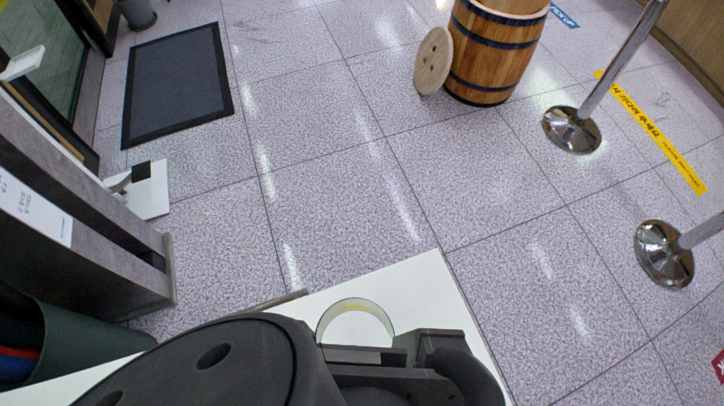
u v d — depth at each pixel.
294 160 1.438
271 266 1.207
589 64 1.774
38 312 0.660
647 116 1.579
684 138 1.512
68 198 0.772
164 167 1.410
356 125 1.532
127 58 1.837
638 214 1.296
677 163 1.429
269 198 1.347
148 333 1.087
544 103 1.607
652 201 1.326
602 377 1.000
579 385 0.992
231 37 1.892
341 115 1.564
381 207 1.322
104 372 0.360
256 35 1.894
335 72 1.715
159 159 1.453
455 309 0.398
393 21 1.945
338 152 1.457
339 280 1.181
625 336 1.060
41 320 0.668
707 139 1.515
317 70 1.725
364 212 1.312
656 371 0.994
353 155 1.448
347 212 1.313
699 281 1.142
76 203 0.797
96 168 1.414
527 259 1.209
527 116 1.561
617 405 0.953
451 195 1.346
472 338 0.381
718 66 1.578
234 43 1.861
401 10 2.007
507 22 1.180
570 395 0.979
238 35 1.900
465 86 1.497
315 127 1.529
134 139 1.503
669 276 1.126
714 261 1.180
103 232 0.936
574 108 1.547
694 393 0.942
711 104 1.658
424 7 2.026
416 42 1.840
